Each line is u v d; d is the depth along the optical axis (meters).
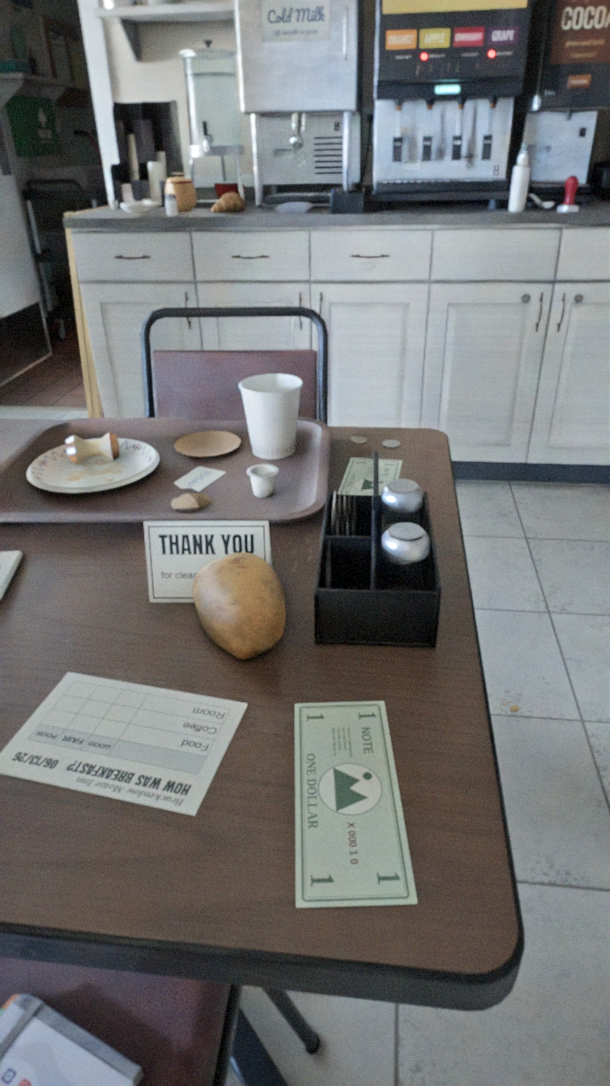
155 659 0.551
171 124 2.409
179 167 2.516
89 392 2.556
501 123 2.117
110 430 0.971
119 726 0.488
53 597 0.630
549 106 2.016
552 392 2.274
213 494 0.799
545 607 1.851
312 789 0.437
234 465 0.870
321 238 2.116
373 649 0.557
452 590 0.627
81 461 0.872
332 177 2.433
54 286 4.313
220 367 1.255
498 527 2.235
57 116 4.462
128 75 2.525
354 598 0.537
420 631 0.548
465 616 0.592
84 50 4.797
